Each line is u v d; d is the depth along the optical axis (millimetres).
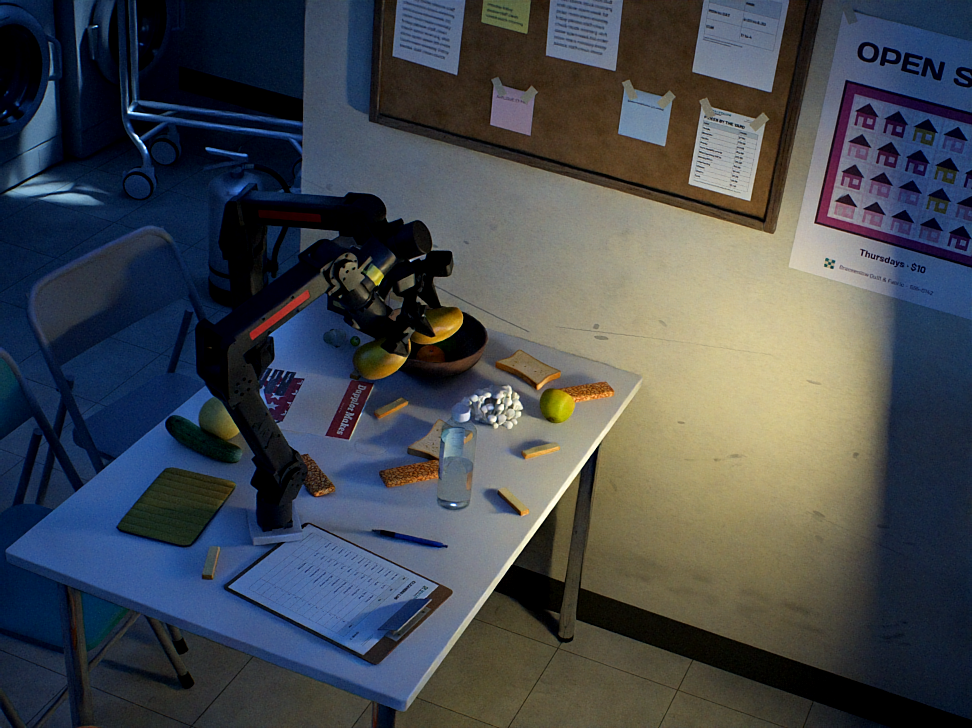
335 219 2626
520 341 3299
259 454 2512
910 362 3031
